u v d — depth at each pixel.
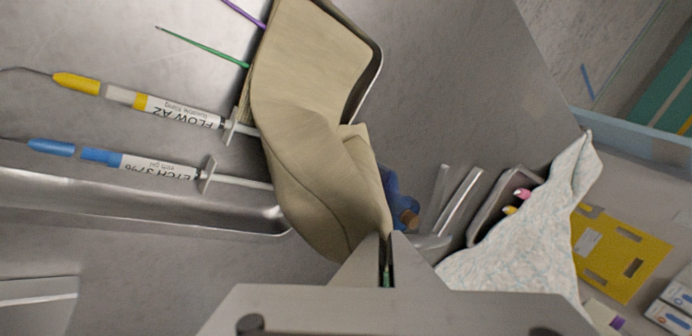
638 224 2.155
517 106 0.393
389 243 0.138
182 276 0.215
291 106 0.184
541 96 0.420
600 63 2.972
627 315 2.109
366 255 0.124
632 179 2.218
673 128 3.755
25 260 0.157
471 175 0.394
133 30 0.138
